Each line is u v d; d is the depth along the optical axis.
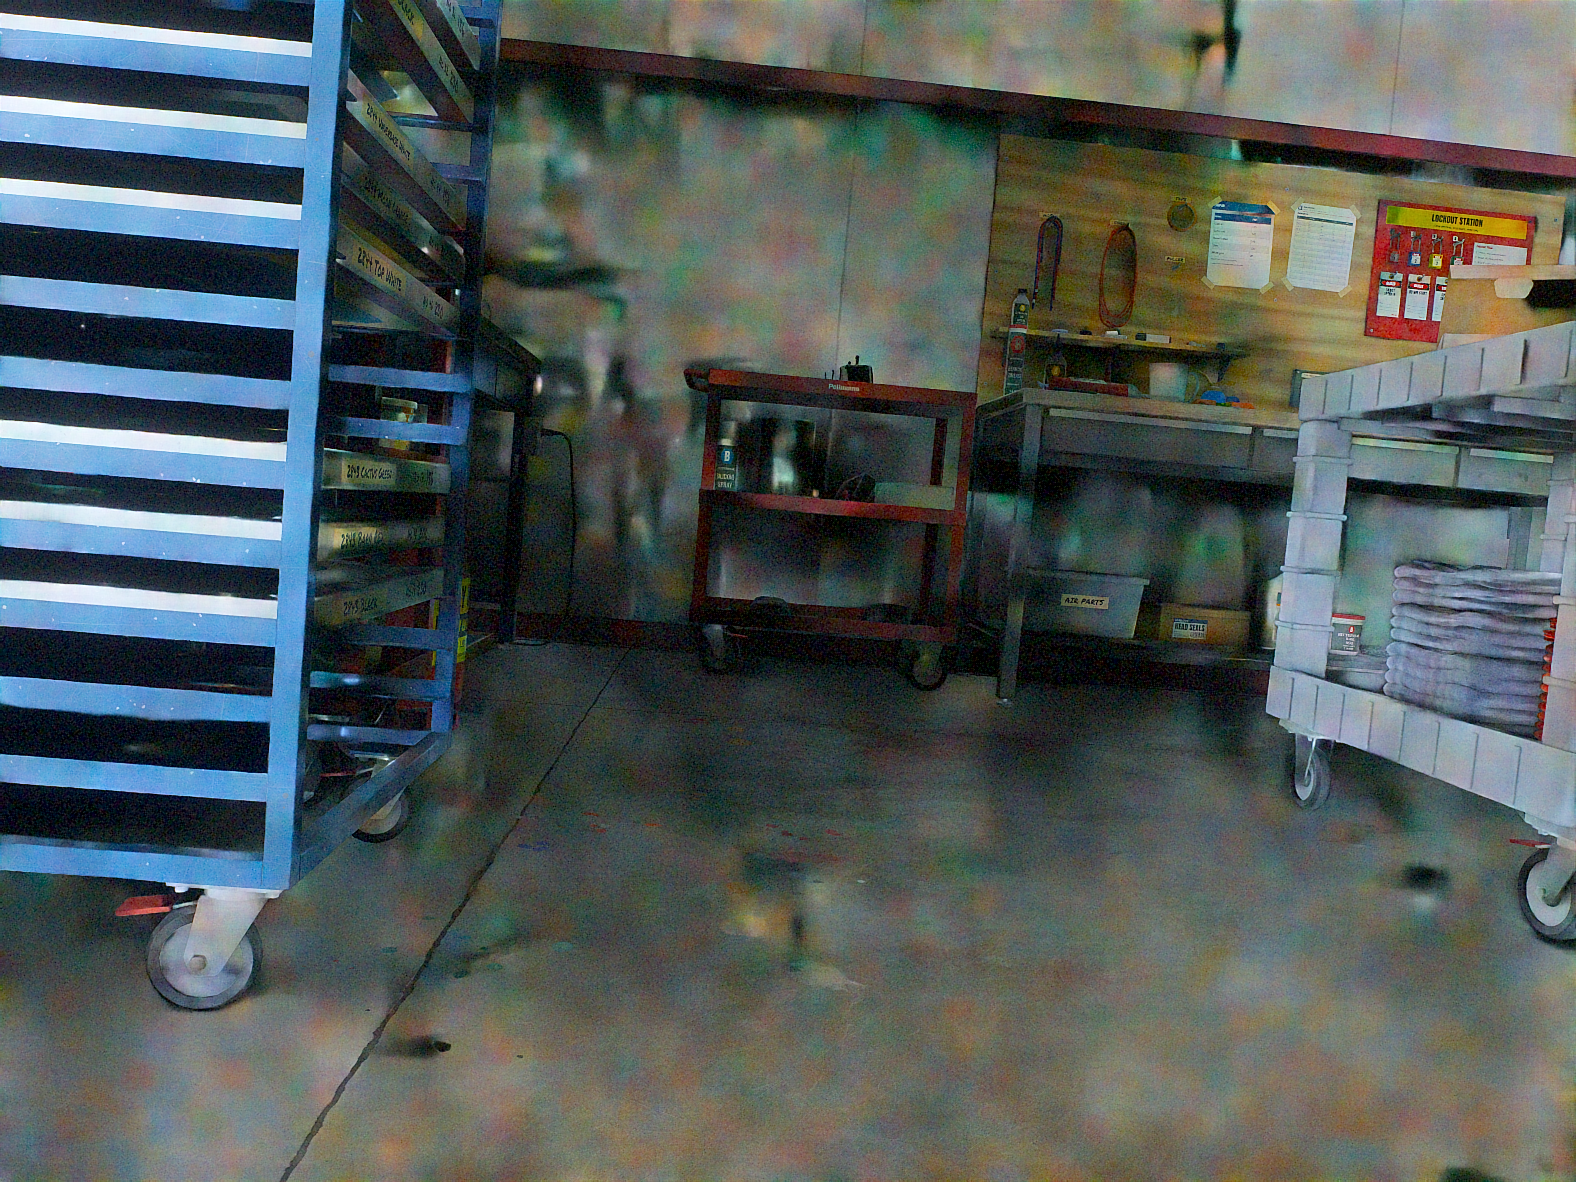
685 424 4.111
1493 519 4.291
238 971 1.121
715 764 2.385
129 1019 1.087
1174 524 4.228
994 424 3.897
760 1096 1.050
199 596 1.089
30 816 1.660
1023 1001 1.313
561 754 2.355
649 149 4.041
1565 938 1.669
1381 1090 1.162
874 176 4.088
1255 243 4.113
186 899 1.113
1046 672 4.236
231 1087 0.985
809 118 4.063
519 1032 1.134
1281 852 2.062
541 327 4.062
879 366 4.133
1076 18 4.089
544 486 4.099
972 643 4.113
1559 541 2.441
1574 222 4.233
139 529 1.075
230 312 1.067
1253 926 1.642
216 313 1.066
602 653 3.911
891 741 2.794
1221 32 4.119
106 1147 0.882
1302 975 1.465
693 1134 0.977
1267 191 4.103
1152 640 3.784
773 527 4.151
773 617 3.590
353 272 1.189
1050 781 2.495
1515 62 4.182
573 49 3.812
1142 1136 1.035
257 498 3.197
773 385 3.543
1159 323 4.114
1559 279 1.982
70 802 1.743
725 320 4.094
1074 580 3.727
